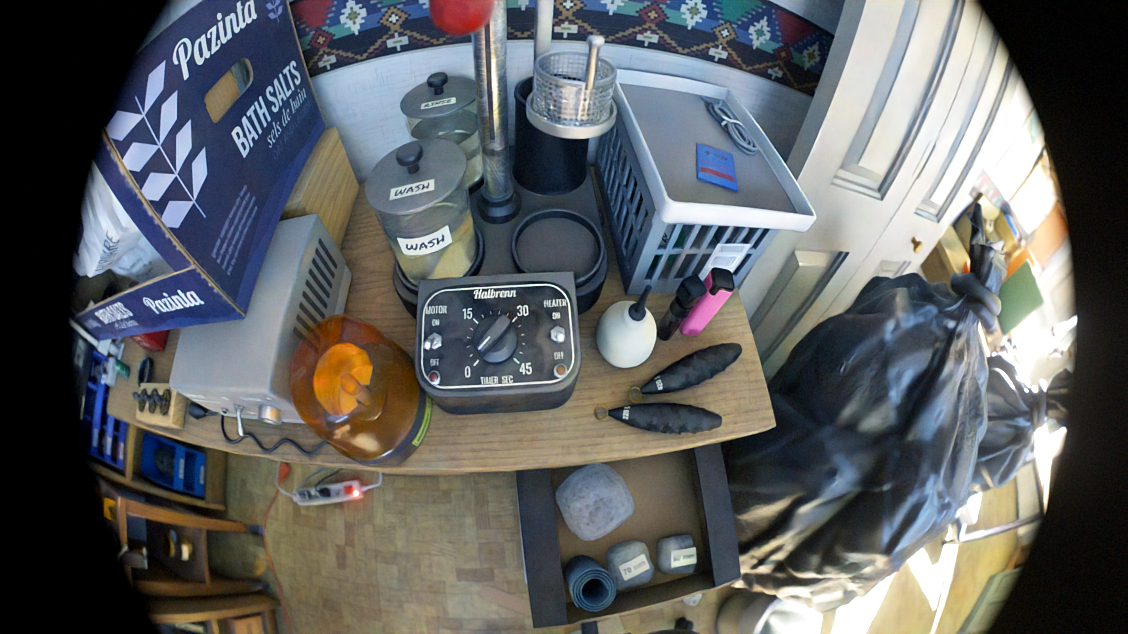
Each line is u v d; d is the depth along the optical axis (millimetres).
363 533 830
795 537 427
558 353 320
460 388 300
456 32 118
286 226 292
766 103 462
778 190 335
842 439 362
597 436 357
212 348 220
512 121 481
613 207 461
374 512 866
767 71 408
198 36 92
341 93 367
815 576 375
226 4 106
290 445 305
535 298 334
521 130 373
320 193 358
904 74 229
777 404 491
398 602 753
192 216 154
